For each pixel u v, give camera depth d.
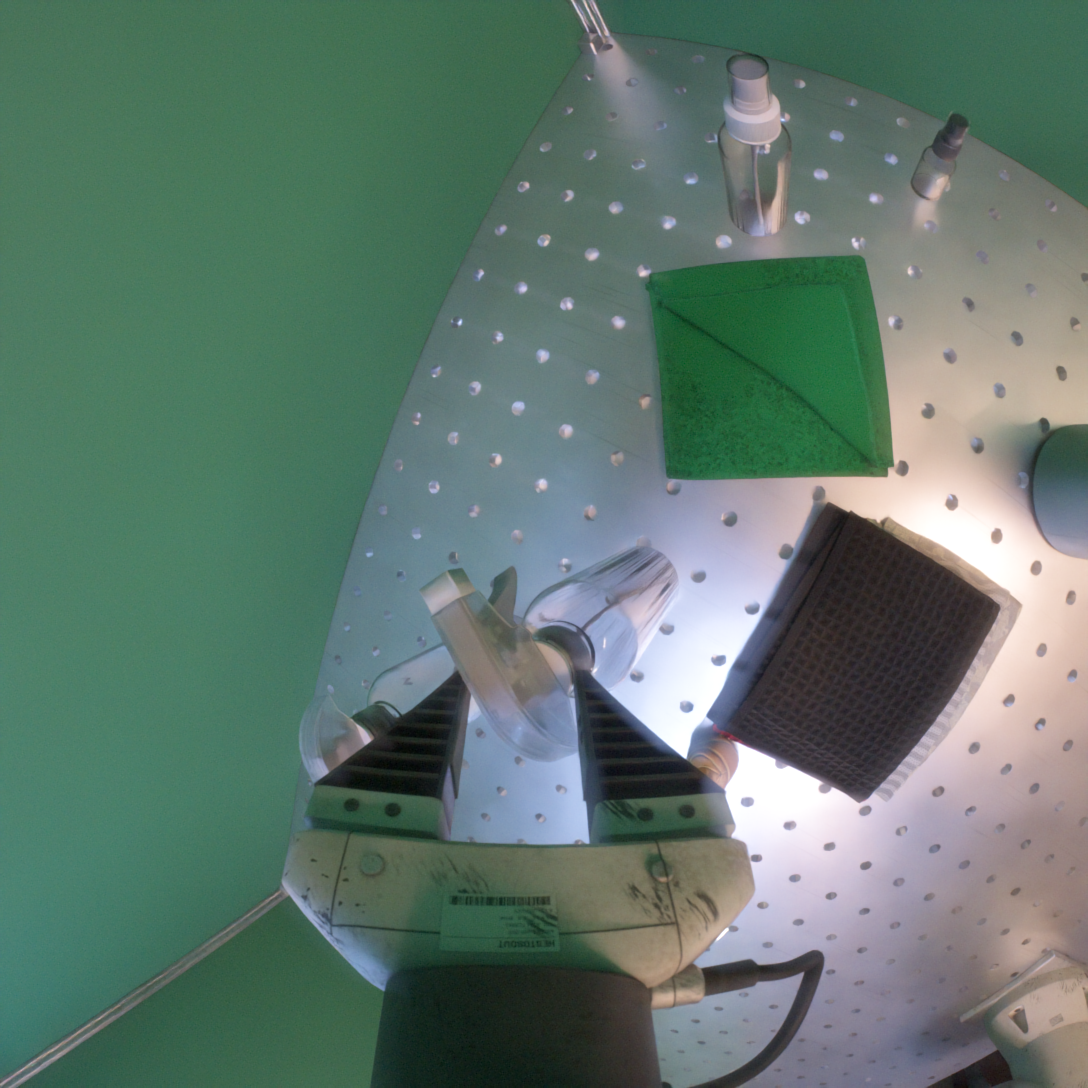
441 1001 0.062
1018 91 0.134
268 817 0.599
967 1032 0.276
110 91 0.097
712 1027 0.422
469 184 0.351
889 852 0.325
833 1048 0.356
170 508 0.282
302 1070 0.435
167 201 0.166
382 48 0.196
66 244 0.130
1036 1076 0.143
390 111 0.241
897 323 0.288
